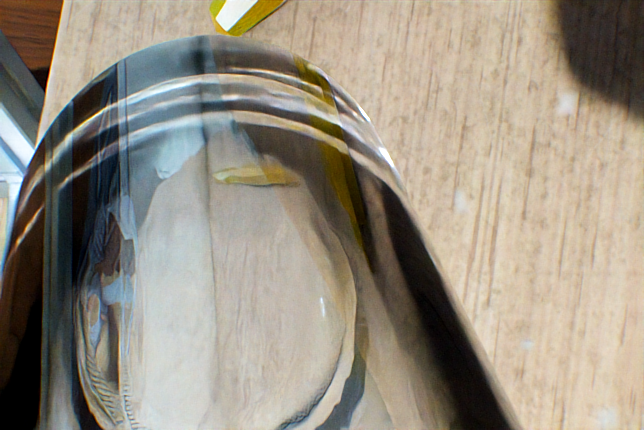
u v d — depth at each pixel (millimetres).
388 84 413
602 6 410
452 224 403
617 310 392
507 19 413
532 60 409
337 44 418
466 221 402
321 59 418
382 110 412
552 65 408
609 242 396
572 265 396
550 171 402
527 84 408
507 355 393
